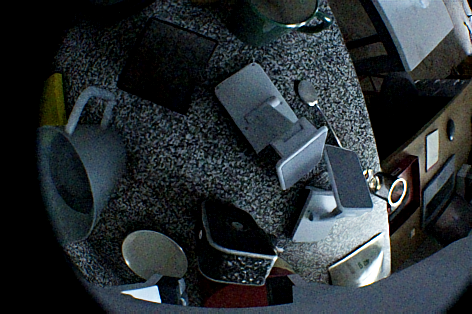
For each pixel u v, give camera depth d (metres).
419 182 0.660
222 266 0.180
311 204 0.318
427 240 0.870
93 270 0.185
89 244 0.214
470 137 0.935
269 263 0.198
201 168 0.279
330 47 0.319
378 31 0.362
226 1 0.253
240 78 0.268
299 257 0.360
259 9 0.266
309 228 0.336
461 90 0.837
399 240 0.747
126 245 0.235
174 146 0.263
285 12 0.264
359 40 0.837
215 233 0.202
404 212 0.707
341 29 1.332
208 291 0.242
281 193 0.326
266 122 0.248
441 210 0.822
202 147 0.276
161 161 0.259
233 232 0.221
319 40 0.311
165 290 0.064
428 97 1.005
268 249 0.211
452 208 0.797
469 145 0.941
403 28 0.335
